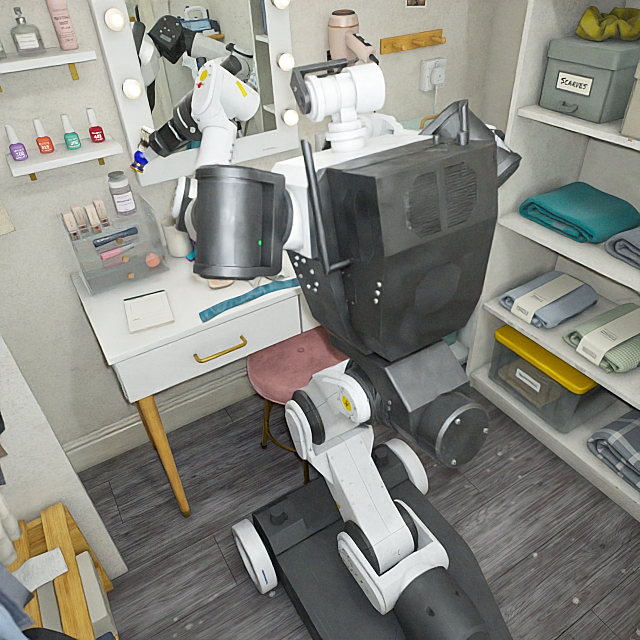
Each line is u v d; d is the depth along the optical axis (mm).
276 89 1490
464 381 852
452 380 847
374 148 774
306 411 1223
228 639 1396
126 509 1725
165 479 1812
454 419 787
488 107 1974
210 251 692
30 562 1145
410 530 1263
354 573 1251
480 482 1744
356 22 1451
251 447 1906
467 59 1850
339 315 797
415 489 1538
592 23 1259
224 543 1614
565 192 1592
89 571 1311
